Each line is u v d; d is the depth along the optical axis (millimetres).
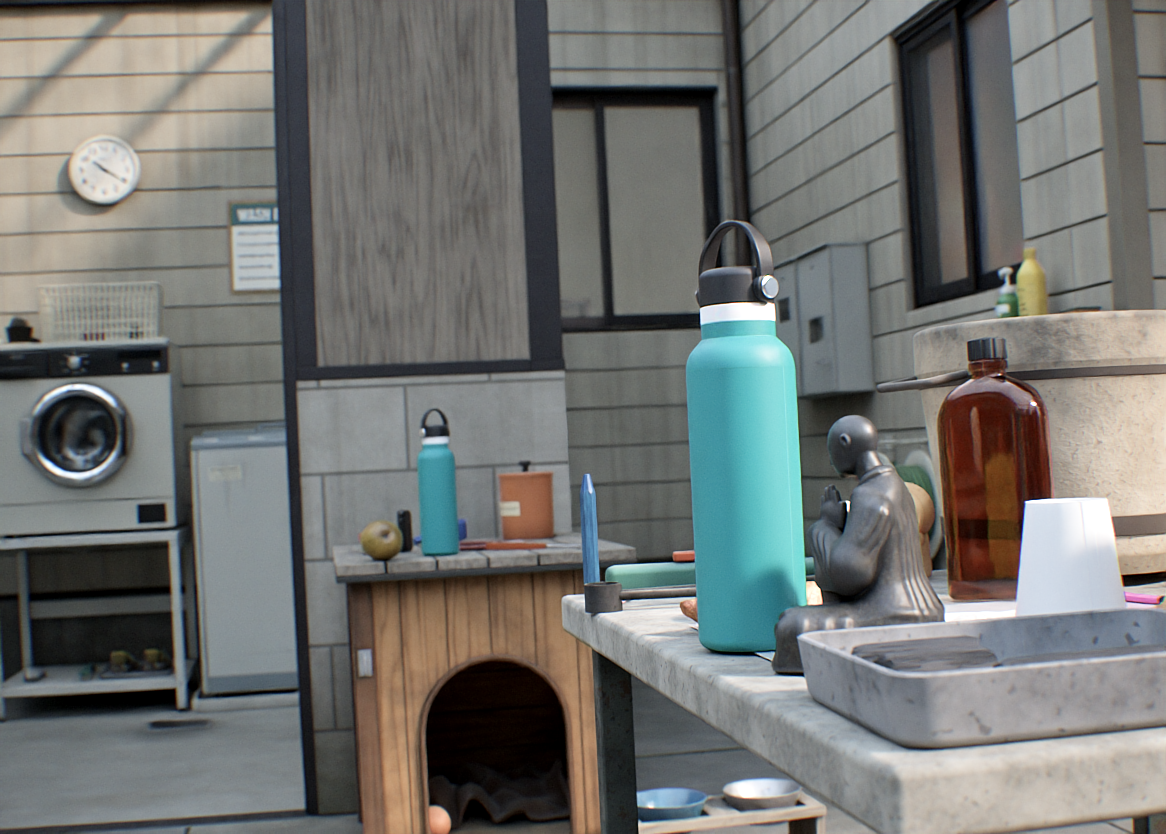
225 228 5657
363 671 2769
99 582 5538
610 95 6036
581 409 5919
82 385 4997
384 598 2791
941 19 4190
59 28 5548
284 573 5123
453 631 2814
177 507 5173
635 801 1405
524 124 3561
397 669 2792
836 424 911
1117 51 3233
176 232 5620
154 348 5081
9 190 5502
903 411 4536
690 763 3855
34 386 5004
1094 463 1228
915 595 878
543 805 3102
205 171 5645
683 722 4448
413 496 3492
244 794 3690
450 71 3530
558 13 5920
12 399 4989
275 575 5117
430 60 3521
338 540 3457
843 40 4874
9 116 5508
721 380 966
